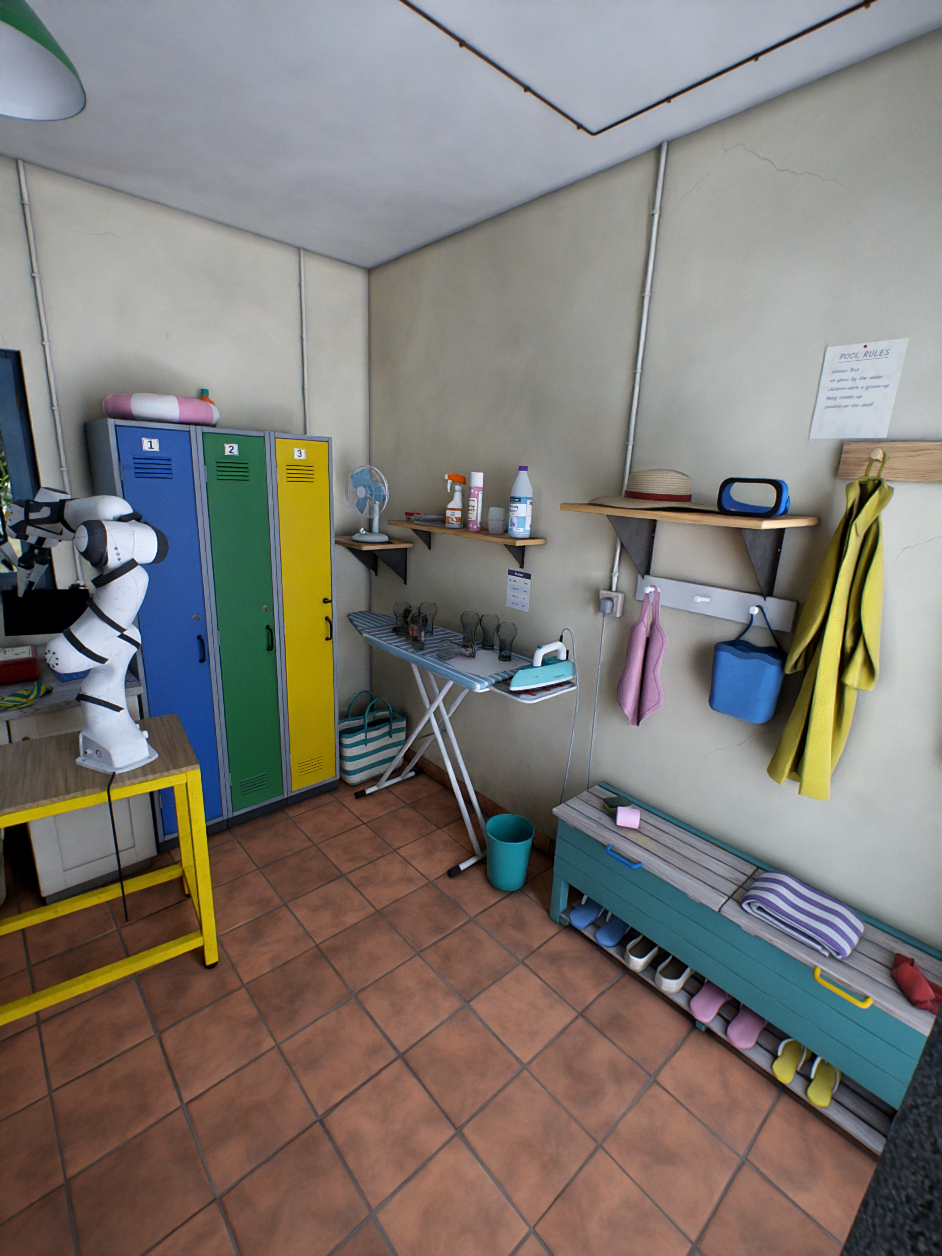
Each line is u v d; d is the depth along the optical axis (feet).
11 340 6.543
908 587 4.517
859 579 4.468
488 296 7.352
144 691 7.085
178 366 7.719
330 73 4.649
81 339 6.963
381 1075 5.032
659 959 6.182
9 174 6.226
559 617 7.265
